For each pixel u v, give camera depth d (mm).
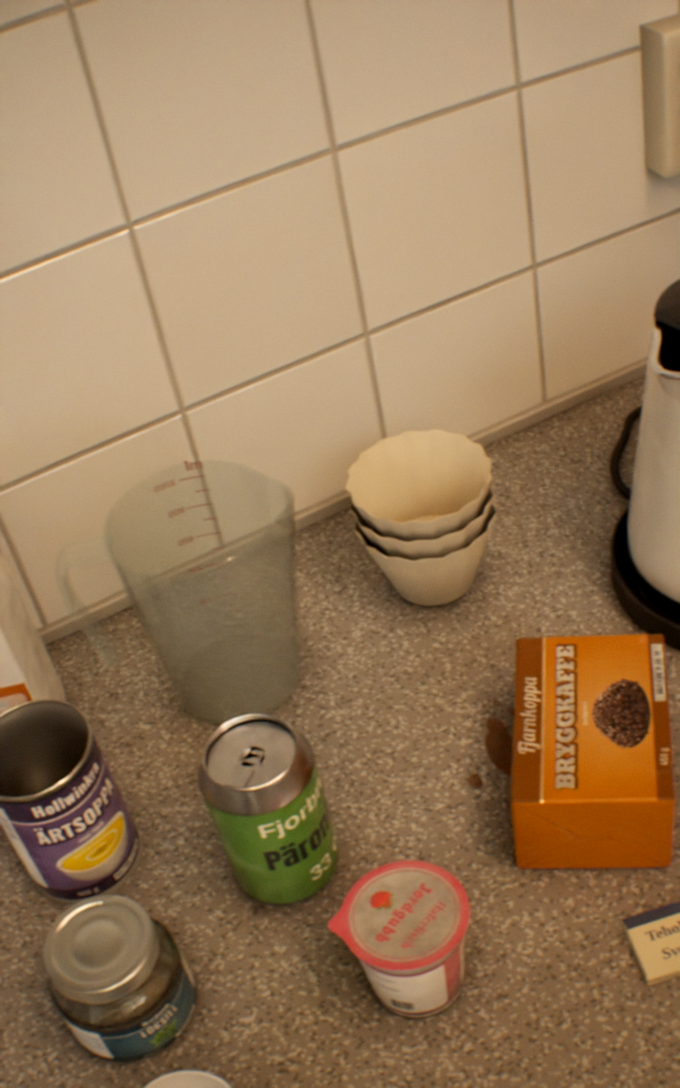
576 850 724
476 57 848
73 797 720
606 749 715
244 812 683
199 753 854
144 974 657
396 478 923
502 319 991
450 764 812
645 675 750
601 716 733
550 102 896
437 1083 653
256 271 869
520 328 1005
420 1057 666
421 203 897
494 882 741
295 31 780
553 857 732
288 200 849
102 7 717
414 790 802
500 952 706
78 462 891
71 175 770
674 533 808
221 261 852
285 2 766
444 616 911
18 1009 726
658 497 806
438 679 868
